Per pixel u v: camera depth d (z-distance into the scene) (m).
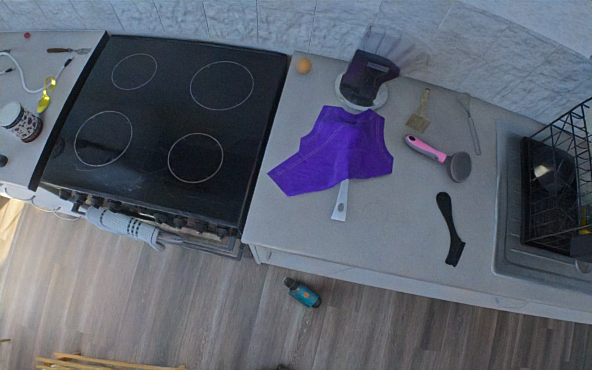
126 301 1.603
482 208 0.791
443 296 1.299
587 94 0.665
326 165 0.806
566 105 0.741
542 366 1.520
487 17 0.587
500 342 1.561
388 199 0.793
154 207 0.801
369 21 0.716
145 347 1.551
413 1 0.618
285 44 0.874
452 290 1.016
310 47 0.865
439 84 0.867
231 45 0.934
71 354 1.400
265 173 0.805
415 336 1.576
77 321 1.571
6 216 1.698
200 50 0.912
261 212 0.782
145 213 0.919
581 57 0.568
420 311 1.606
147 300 1.607
